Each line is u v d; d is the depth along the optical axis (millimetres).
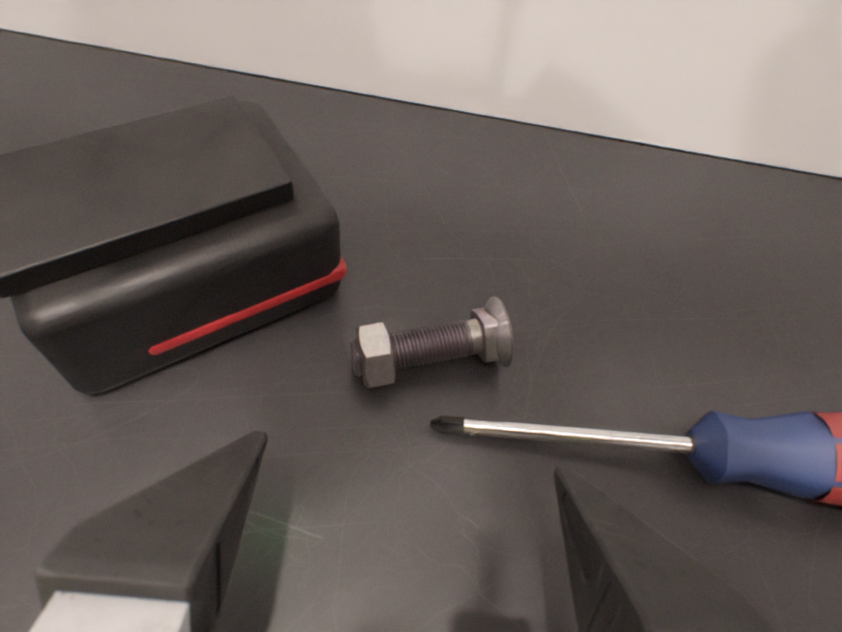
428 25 270
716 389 223
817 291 258
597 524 133
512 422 197
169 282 171
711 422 191
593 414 211
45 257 157
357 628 164
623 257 258
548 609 172
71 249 159
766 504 198
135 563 99
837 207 292
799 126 285
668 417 214
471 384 213
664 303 245
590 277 249
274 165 186
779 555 188
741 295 252
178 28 291
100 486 179
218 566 118
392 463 193
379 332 196
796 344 239
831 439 180
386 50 284
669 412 215
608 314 238
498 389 213
